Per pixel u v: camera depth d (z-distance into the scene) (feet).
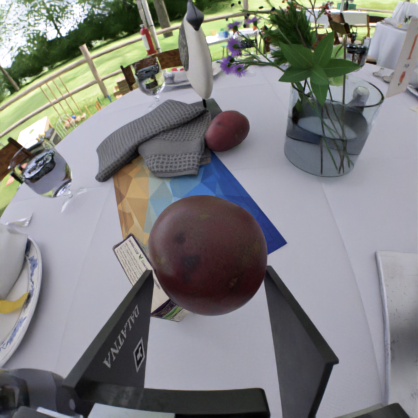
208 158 1.147
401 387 0.374
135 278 0.545
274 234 0.805
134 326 0.266
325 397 0.444
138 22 54.340
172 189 1.063
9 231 0.970
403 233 0.682
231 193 0.974
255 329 0.614
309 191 0.905
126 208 1.044
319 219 0.810
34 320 0.739
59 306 0.769
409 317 0.483
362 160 0.961
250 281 0.285
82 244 0.961
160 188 1.085
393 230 0.702
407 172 0.856
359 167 0.936
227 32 7.044
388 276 0.581
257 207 0.899
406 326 0.471
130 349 0.240
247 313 0.651
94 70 9.008
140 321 0.291
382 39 4.442
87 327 0.698
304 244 0.759
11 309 0.732
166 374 0.568
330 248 0.726
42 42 46.815
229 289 0.275
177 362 0.588
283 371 0.243
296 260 0.728
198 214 0.285
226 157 1.149
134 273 0.555
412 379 0.375
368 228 0.735
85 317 0.725
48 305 0.778
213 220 0.276
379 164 0.923
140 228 0.947
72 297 0.788
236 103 1.548
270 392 0.489
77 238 0.992
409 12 8.371
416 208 0.729
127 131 1.349
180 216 0.295
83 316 0.729
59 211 1.159
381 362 0.455
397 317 0.496
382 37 4.413
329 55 0.488
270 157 1.088
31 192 1.391
